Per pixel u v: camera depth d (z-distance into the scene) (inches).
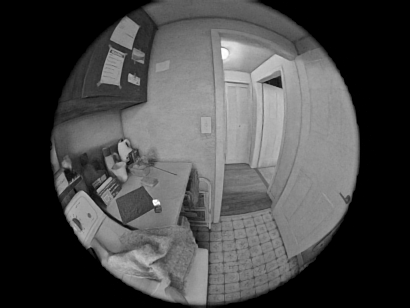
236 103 82.85
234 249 27.06
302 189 23.33
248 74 70.99
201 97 24.95
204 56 20.28
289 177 34.84
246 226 38.26
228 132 92.24
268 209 45.00
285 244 18.95
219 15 10.37
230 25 13.74
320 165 15.66
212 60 20.76
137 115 26.63
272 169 85.45
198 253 7.67
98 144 16.92
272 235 28.19
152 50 18.32
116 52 6.33
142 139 29.43
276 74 39.37
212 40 17.32
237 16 9.30
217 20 12.79
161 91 24.25
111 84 9.60
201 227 40.74
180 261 5.98
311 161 20.49
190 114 26.64
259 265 15.06
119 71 10.17
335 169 8.40
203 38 17.37
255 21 9.27
